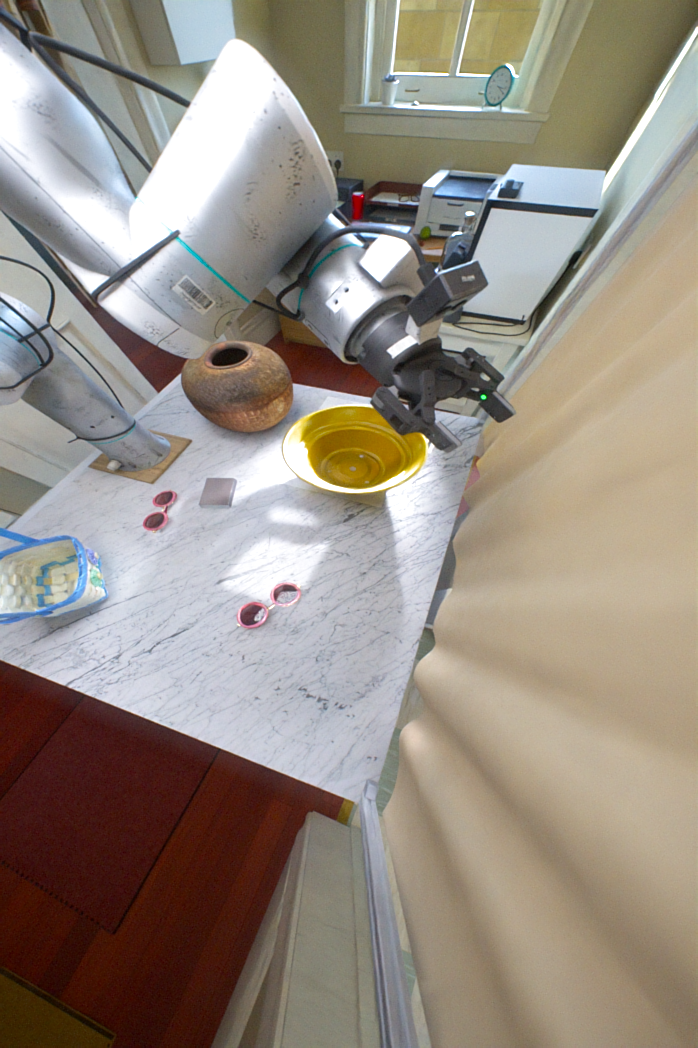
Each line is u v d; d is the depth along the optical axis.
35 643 0.565
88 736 1.066
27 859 0.915
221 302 0.250
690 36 0.959
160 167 0.194
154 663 0.546
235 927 0.850
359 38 1.278
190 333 0.263
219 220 0.204
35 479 1.096
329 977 0.554
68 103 0.182
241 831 0.948
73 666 0.545
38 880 0.893
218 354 0.759
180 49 0.988
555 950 0.166
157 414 0.873
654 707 0.170
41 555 0.592
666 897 0.122
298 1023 0.482
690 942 0.112
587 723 0.209
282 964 0.564
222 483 0.718
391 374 0.287
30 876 0.897
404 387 0.284
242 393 0.647
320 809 0.972
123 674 0.538
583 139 1.344
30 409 1.031
